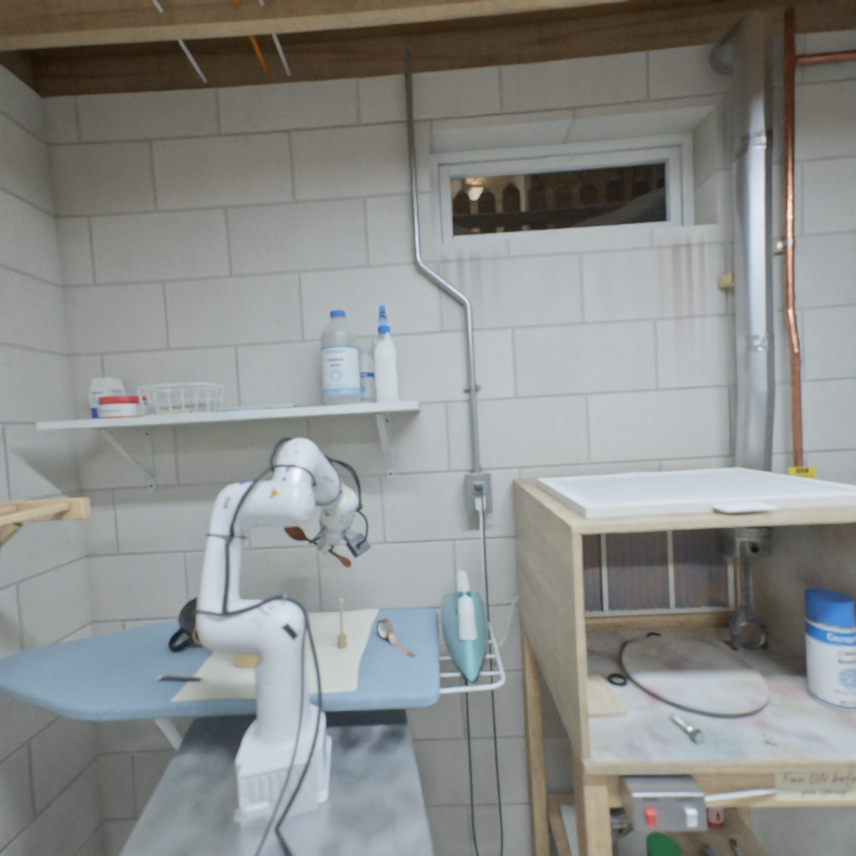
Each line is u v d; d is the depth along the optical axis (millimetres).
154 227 1221
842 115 1165
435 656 870
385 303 1212
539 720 1159
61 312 1226
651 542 1082
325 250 1211
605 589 1086
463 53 1370
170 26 1066
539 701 1157
